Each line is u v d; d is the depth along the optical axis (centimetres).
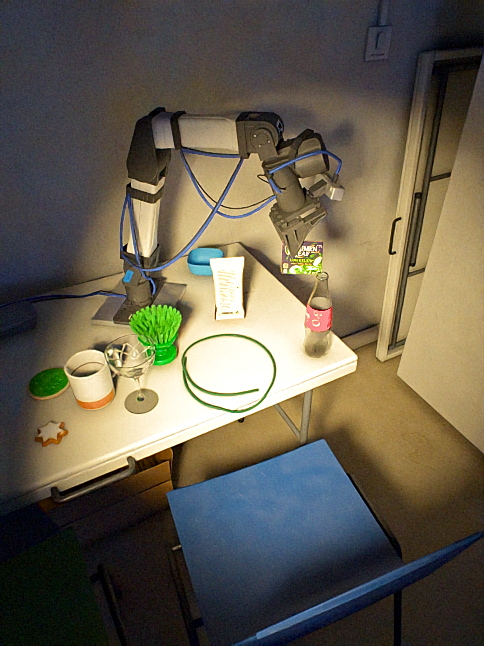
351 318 203.7
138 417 90.9
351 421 182.7
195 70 115.7
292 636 70.0
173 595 133.5
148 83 112.3
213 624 86.8
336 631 125.7
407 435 177.0
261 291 124.5
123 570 139.2
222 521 103.5
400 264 180.9
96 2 98.5
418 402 190.0
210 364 102.5
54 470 81.7
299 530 101.9
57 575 94.3
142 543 145.6
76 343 108.7
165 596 133.3
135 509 146.0
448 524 149.0
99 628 86.4
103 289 126.3
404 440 175.2
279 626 55.2
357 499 106.4
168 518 152.0
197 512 104.8
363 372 204.1
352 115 144.8
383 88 144.5
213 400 94.1
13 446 85.8
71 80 104.5
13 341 109.6
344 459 169.0
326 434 177.9
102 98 109.5
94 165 117.2
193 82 117.1
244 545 99.4
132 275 109.1
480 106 126.7
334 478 111.0
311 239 166.2
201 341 108.7
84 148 113.8
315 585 92.9
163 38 108.3
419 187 169.4
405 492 158.2
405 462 167.6
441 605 130.3
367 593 63.5
